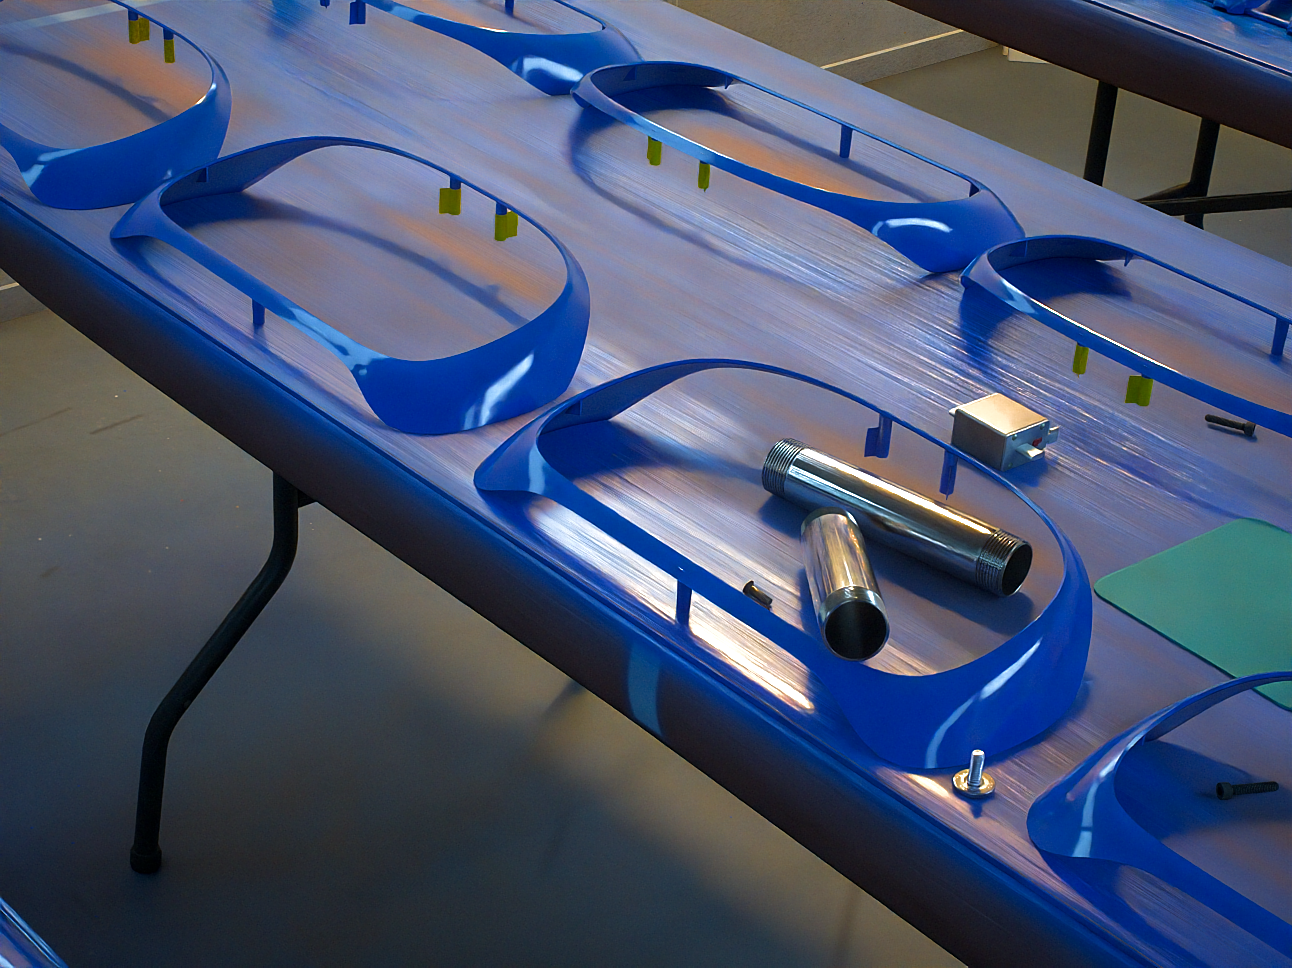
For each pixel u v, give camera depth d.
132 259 1.951
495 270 1.973
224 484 3.161
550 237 1.884
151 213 1.954
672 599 1.565
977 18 2.786
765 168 2.191
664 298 1.947
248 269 1.948
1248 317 1.980
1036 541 1.654
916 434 1.776
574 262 1.858
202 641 2.849
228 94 2.137
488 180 2.131
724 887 2.519
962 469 1.735
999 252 1.980
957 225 2.028
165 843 2.527
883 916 2.494
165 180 2.063
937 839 1.385
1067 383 1.860
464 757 2.685
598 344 1.870
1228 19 2.624
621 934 2.446
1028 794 1.408
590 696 2.799
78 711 2.716
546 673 2.834
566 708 2.776
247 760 2.657
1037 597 1.593
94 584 2.940
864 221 1.991
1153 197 3.200
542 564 1.603
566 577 1.588
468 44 2.287
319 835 2.553
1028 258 2.036
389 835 2.560
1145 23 2.612
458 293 1.933
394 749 2.690
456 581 1.685
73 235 1.984
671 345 1.876
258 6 2.480
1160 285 2.024
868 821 1.421
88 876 2.475
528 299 1.931
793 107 2.324
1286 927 1.268
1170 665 1.533
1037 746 1.449
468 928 2.440
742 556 1.615
